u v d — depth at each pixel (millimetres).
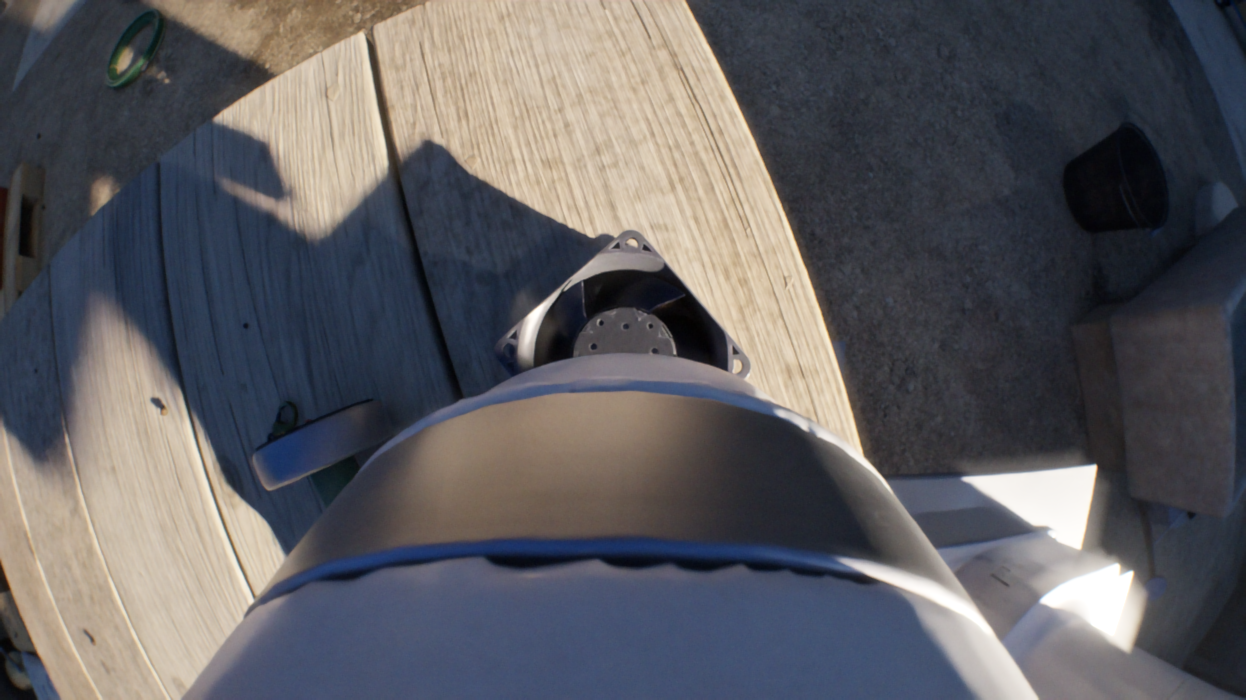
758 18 1037
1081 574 171
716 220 182
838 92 1029
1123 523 980
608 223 182
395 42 186
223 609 173
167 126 1023
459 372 180
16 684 646
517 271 181
